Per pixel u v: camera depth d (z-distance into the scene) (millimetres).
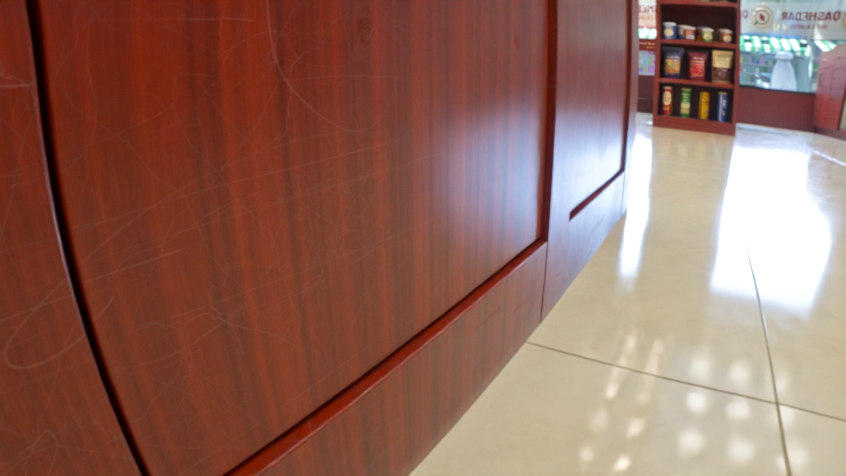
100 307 99
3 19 65
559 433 273
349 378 192
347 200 174
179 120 111
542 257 380
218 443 136
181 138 112
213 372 132
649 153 1527
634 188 963
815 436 234
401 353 225
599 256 572
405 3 182
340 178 168
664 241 622
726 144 1991
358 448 196
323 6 145
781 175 1199
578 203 483
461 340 269
